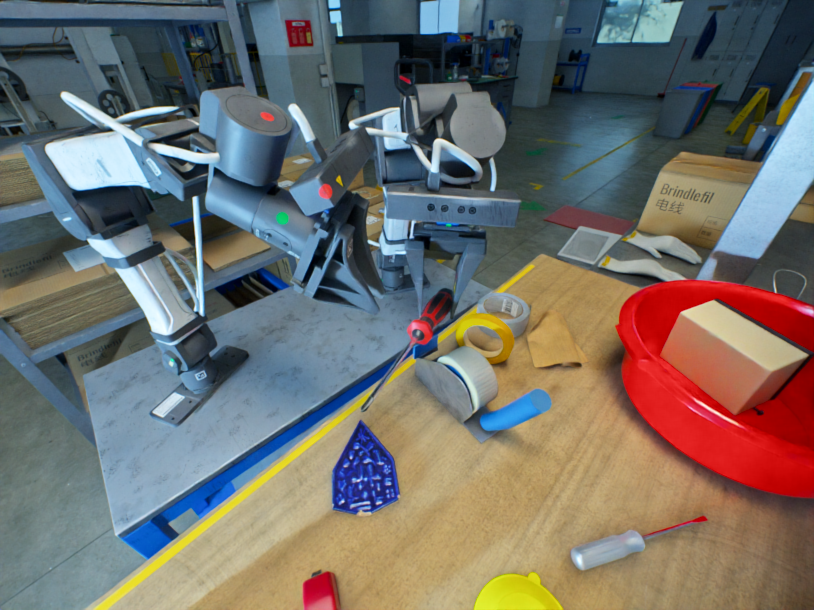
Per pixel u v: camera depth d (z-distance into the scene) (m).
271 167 0.313
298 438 1.188
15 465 1.401
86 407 1.302
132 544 0.531
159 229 1.462
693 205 1.116
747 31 6.991
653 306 0.672
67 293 1.130
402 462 0.542
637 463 0.532
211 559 0.446
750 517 0.470
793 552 0.438
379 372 0.772
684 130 5.309
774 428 0.569
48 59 3.426
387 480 0.511
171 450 0.607
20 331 1.091
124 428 0.644
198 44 5.293
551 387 0.650
